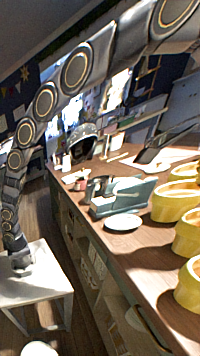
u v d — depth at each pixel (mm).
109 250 395
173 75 2810
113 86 4368
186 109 2480
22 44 2504
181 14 147
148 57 2704
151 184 408
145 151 225
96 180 585
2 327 1227
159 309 255
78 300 1132
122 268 342
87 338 925
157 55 2674
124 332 576
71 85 212
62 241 1750
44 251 767
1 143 4018
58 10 2178
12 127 3807
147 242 363
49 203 2748
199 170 239
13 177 359
